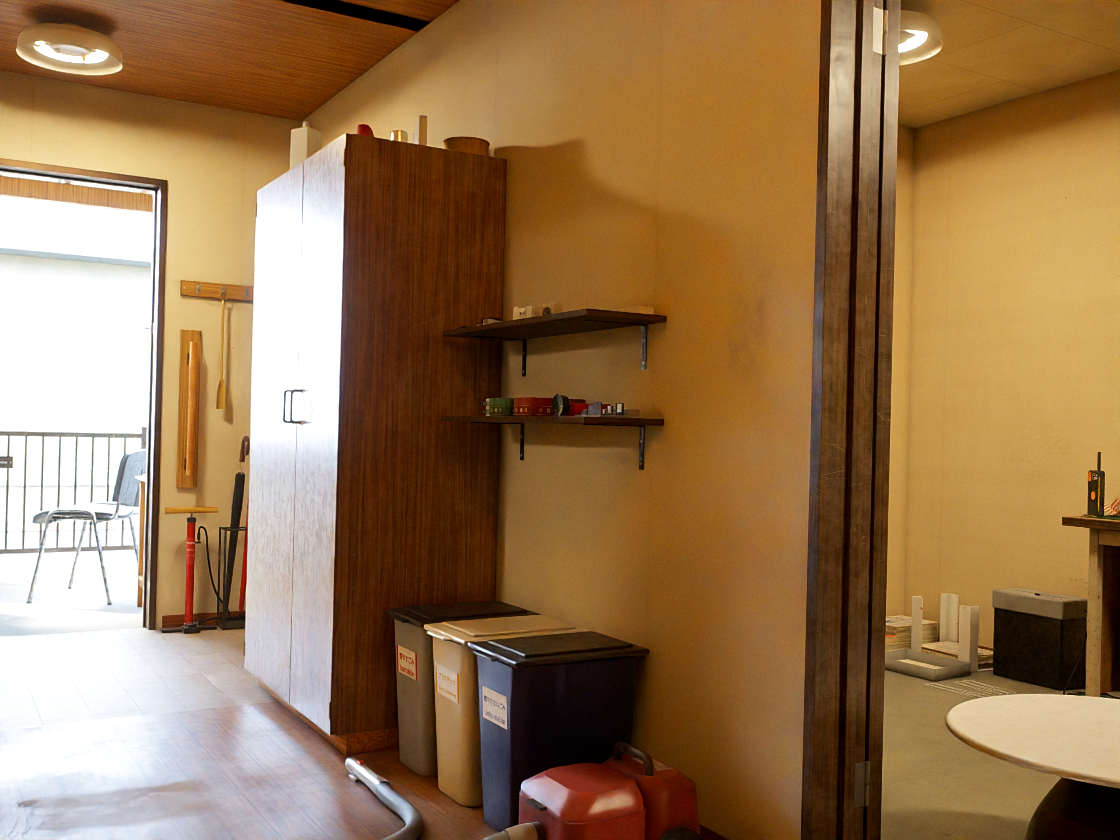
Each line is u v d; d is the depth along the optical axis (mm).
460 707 2775
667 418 2681
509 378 3404
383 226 3235
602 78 2977
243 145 5217
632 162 2841
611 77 2938
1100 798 2224
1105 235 4359
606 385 2922
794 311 2300
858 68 2248
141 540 5615
